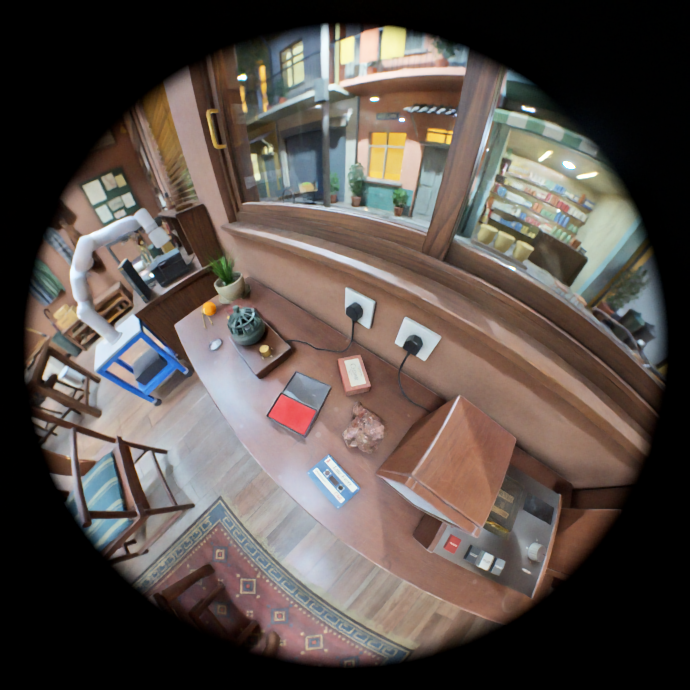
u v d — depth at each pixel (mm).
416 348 350
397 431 381
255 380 449
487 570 139
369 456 348
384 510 278
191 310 842
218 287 569
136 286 534
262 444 352
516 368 248
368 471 328
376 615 395
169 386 1154
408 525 257
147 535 480
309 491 300
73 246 799
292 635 301
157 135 452
